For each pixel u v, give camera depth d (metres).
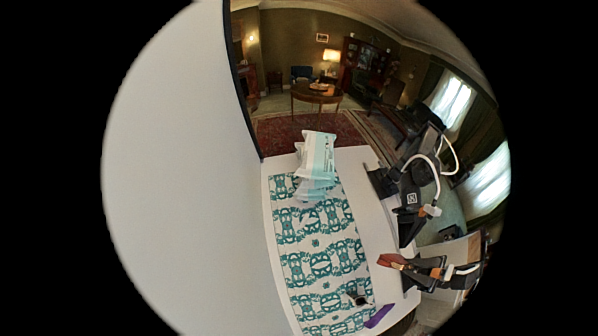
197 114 0.129
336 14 0.955
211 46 0.091
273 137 1.790
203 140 0.155
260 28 1.192
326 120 2.123
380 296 0.267
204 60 0.096
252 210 0.378
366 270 0.365
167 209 0.063
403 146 1.939
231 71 0.231
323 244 0.443
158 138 0.054
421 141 0.262
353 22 1.137
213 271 0.098
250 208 0.363
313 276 0.362
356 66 2.418
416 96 2.199
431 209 0.134
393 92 2.822
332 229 0.480
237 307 0.088
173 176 0.082
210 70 0.130
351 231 0.473
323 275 0.365
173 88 0.056
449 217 1.024
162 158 0.064
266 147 1.667
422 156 0.171
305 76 2.634
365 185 0.607
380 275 0.339
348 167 0.667
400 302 0.203
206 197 0.151
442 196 1.300
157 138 0.052
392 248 0.410
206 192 0.153
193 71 0.082
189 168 0.117
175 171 0.087
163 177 0.065
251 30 1.050
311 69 2.536
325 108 2.430
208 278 0.080
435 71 0.910
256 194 0.470
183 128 0.099
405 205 0.196
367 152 0.747
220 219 0.177
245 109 0.376
